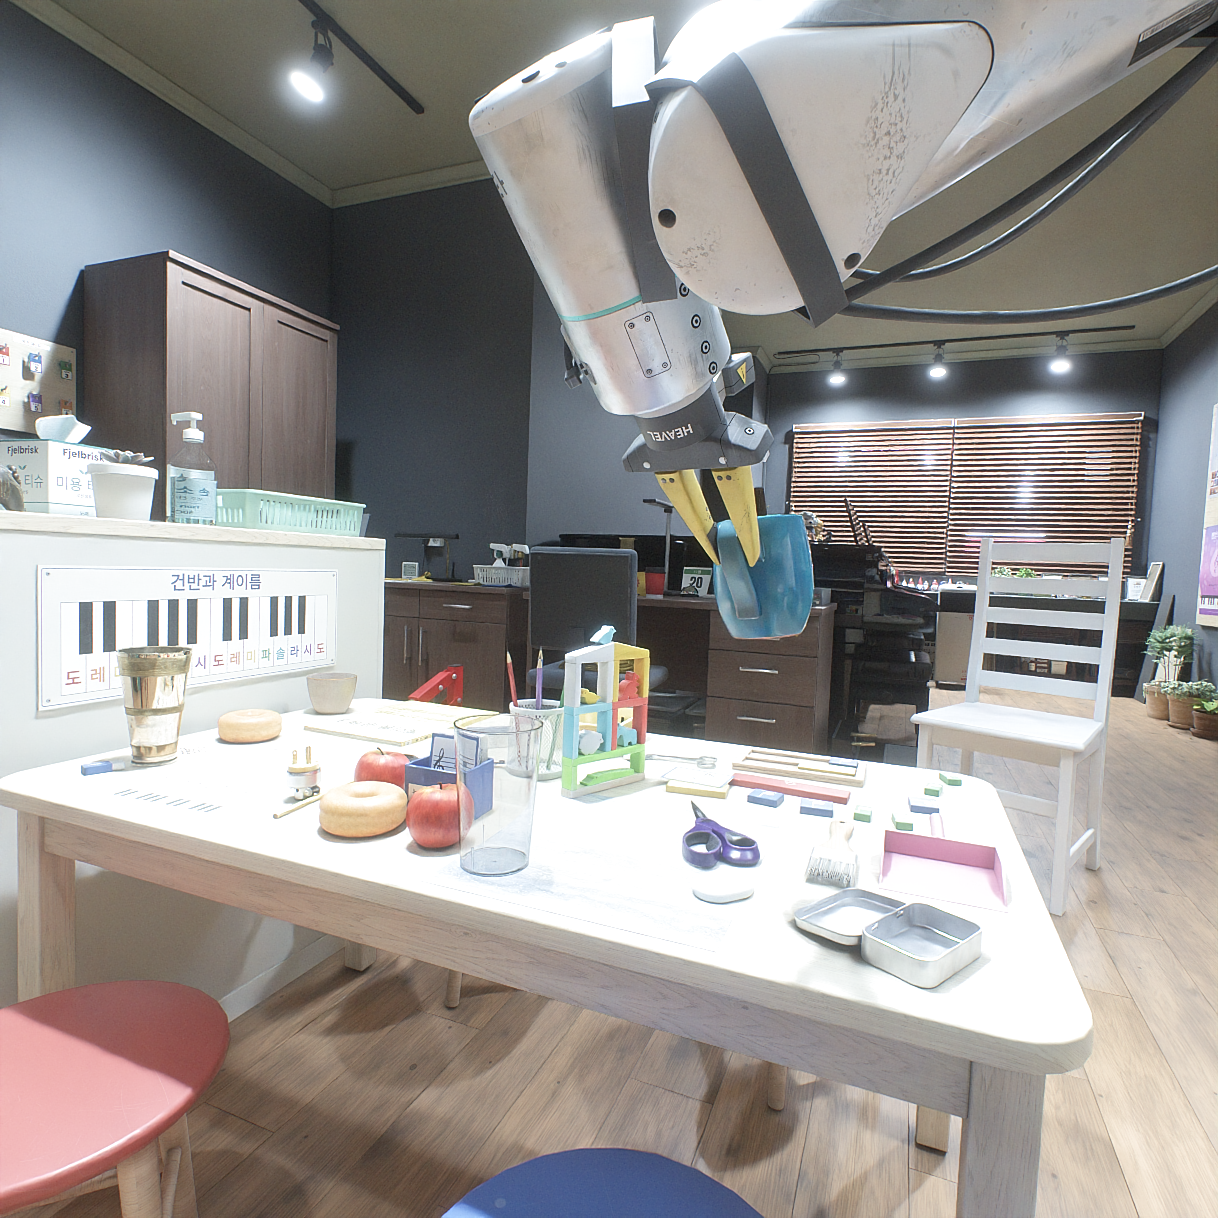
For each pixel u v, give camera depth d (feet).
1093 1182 3.406
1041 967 1.836
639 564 11.487
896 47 0.829
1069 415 19.573
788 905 2.125
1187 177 11.426
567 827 2.681
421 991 4.707
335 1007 4.506
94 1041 2.530
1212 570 14.787
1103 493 19.439
